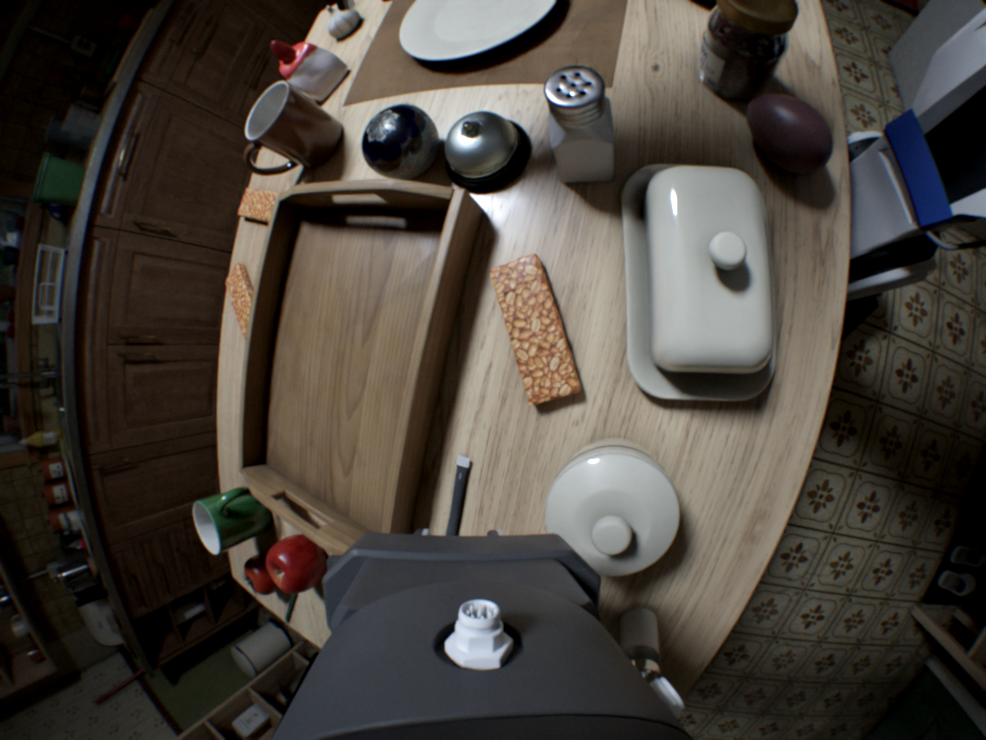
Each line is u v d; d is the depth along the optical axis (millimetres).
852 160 216
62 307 660
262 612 1779
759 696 850
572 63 240
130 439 954
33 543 683
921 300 602
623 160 243
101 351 787
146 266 891
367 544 127
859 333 707
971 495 526
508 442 297
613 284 258
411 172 275
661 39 211
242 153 1110
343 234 325
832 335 201
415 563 119
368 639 52
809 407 213
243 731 982
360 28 314
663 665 265
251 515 386
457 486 309
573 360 273
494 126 235
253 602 1744
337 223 327
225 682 1310
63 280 669
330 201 304
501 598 64
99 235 668
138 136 655
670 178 183
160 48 540
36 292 666
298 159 314
